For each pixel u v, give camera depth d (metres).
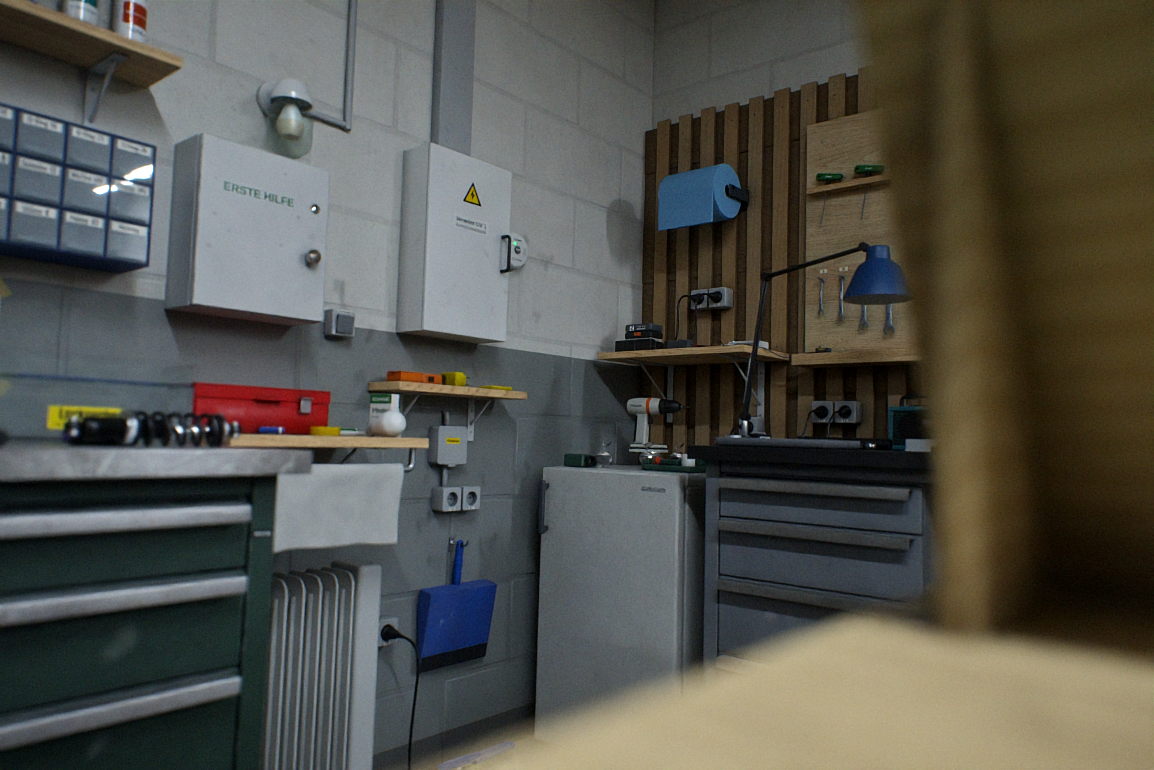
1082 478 0.374
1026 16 0.316
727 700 0.229
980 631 0.309
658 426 2.984
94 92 1.669
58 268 1.618
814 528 1.918
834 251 2.562
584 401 2.826
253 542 1.240
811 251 2.611
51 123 1.492
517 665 2.546
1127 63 0.304
